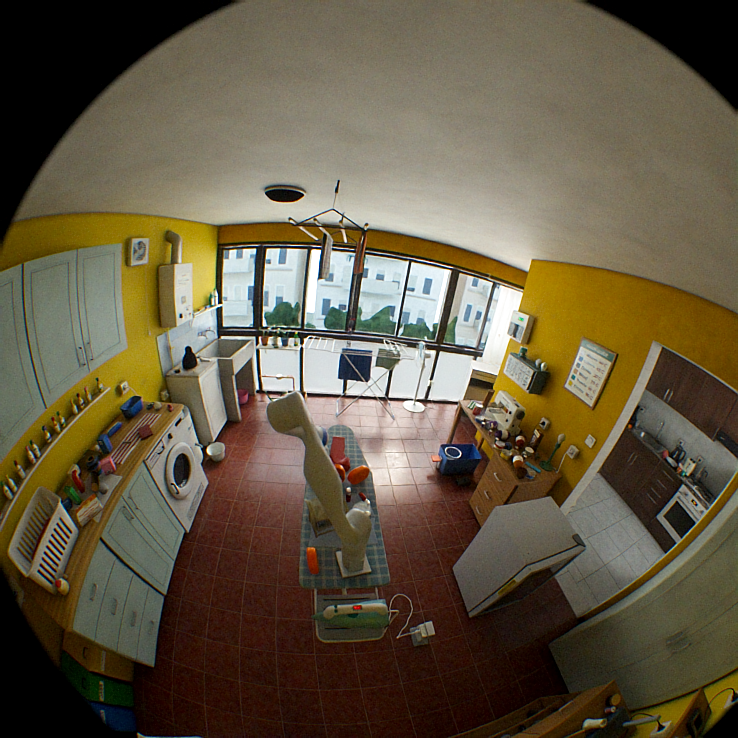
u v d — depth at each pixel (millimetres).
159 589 782
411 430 3386
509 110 293
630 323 1268
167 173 442
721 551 334
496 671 995
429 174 857
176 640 634
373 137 555
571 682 737
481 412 2547
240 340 2918
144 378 1403
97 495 561
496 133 419
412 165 782
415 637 1214
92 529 417
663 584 560
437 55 146
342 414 3397
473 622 1350
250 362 3082
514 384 2627
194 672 516
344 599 753
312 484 647
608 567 1742
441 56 147
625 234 702
